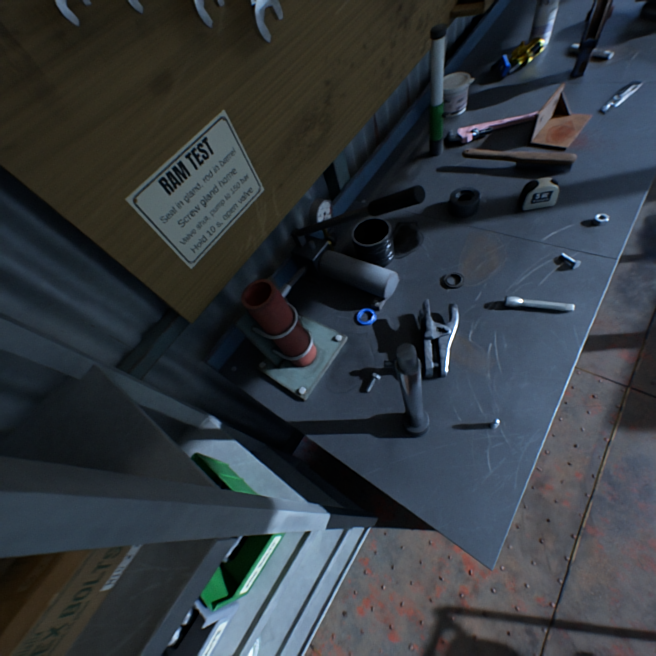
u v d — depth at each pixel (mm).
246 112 608
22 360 561
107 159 465
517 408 604
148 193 525
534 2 1336
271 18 579
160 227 562
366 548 1307
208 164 587
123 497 227
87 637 340
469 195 865
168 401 704
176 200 566
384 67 876
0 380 536
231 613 580
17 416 581
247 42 561
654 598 1040
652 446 1225
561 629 1059
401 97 1165
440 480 580
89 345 636
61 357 503
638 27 1066
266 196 723
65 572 309
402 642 1142
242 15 538
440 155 1025
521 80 1103
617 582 1077
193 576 333
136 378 653
